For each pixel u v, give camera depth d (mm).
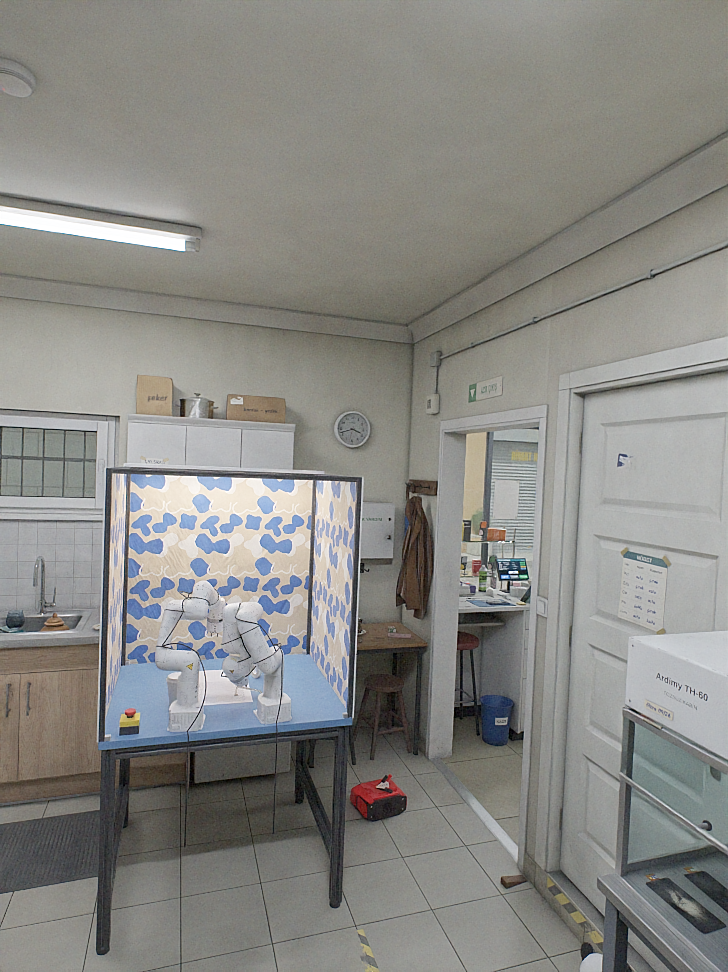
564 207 2167
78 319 3445
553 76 1462
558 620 2456
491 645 4255
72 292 3402
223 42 1392
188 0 1269
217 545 2984
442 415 3623
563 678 2462
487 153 1825
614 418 2259
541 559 2594
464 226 2370
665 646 1321
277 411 3603
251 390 3774
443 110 1618
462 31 1326
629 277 2132
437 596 3620
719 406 1820
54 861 2587
